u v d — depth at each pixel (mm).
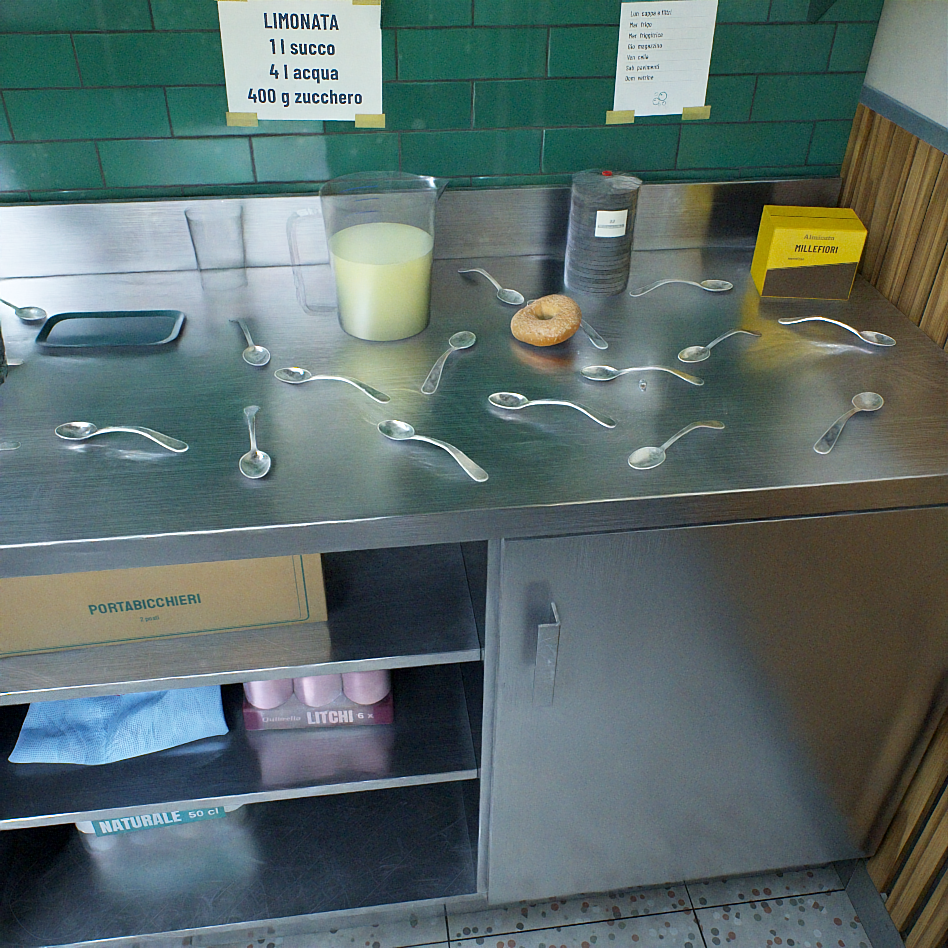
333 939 1463
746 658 1090
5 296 1242
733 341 1173
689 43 1250
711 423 1013
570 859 1300
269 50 1184
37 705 1270
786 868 1555
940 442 1000
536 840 1259
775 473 950
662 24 1231
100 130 1217
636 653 1057
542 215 1340
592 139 1313
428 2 1180
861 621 1078
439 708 1304
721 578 1003
